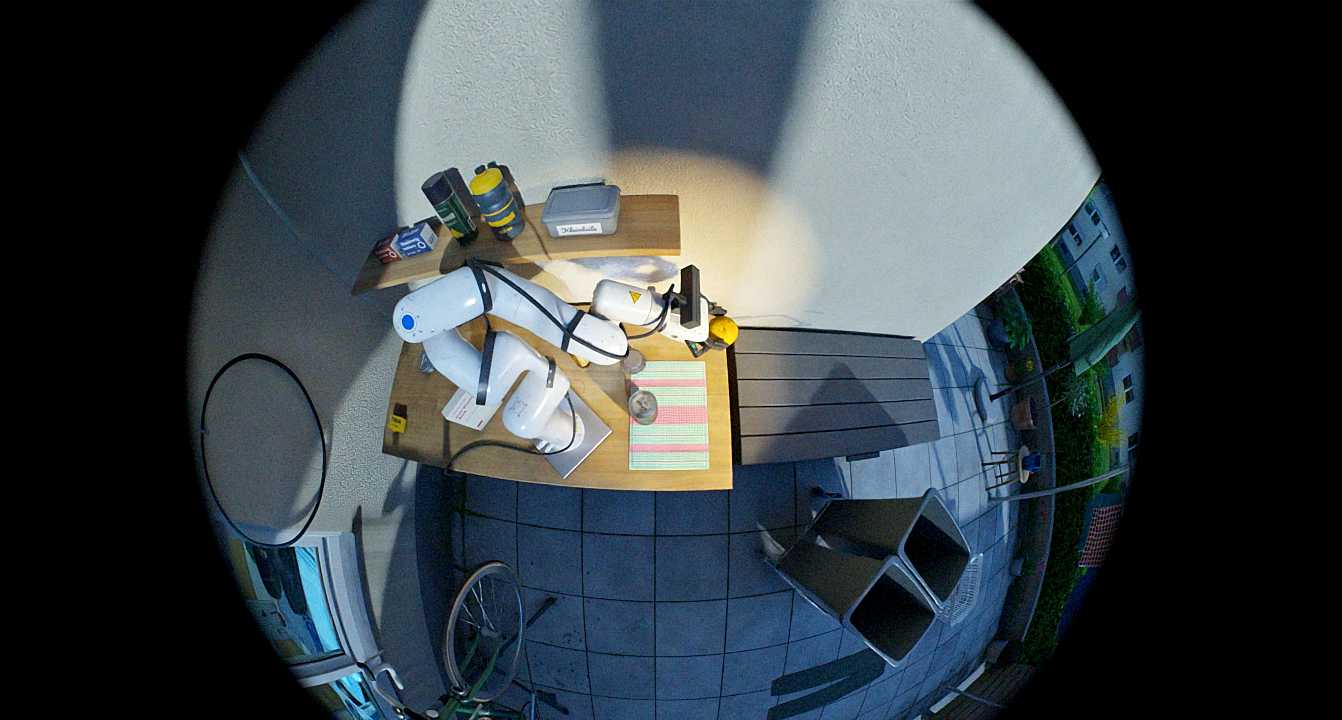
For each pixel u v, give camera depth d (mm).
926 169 392
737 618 1255
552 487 1511
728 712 969
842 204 569
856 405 1055
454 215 469
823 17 169
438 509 1300
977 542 1238
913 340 1167
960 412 1648
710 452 839
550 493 1499
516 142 431
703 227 697
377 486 866
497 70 268
